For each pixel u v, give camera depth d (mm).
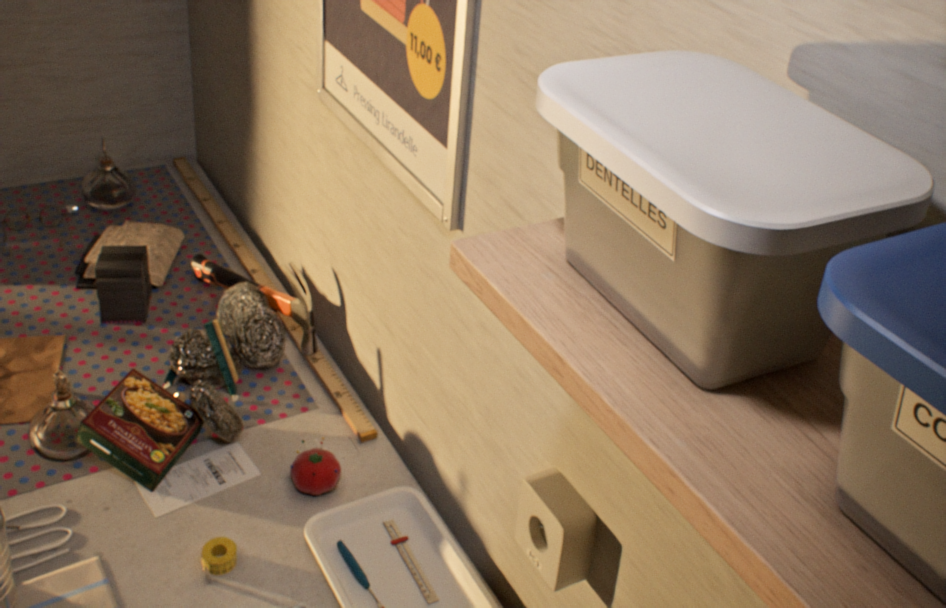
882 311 500
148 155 2318
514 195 1164
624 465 1067
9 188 2133
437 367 1426
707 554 973
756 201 595
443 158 1282
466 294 1310
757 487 593
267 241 2014
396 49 1344
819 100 762
